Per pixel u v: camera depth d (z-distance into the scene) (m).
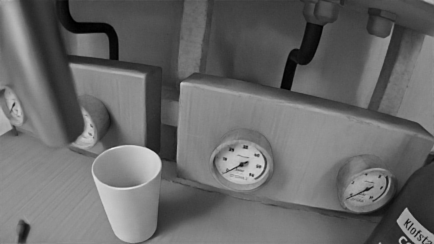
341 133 0.231
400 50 0.255
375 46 0.354
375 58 0.362
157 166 0.256
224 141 0.225
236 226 0.303
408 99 0.377
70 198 0.294
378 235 0.209
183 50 0.317
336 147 0.239
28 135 0.403
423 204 0.159
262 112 0.239
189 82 0.243
